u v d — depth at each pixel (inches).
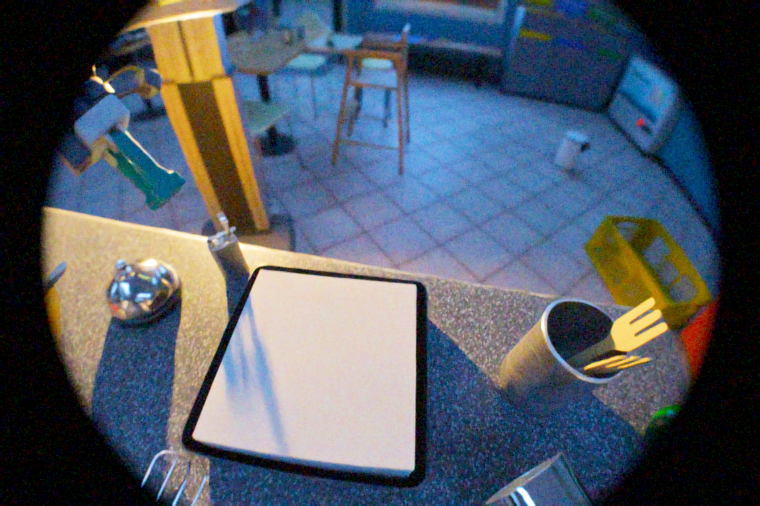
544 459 9.41
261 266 12.71
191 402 10.00
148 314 11.51
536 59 124.57
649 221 61.56
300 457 7.81
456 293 14.21
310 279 12.09
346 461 7.83
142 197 70.01
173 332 11.81
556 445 9.73
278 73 140.09
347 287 11.94
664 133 96.60
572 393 8.53
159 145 88.13
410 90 131.88
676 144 91.45
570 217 74.93
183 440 7.95
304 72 142.24
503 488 8.76
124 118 8.96
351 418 8.64
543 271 61.35
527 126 113.84
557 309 9.85
